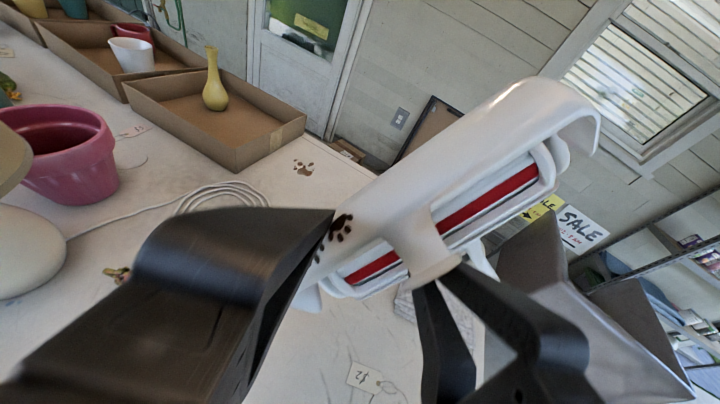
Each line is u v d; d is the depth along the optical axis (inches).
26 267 7.93
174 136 18.63
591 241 62.80
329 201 21.30
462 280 2.75
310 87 68.36
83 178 10.83
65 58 18.52
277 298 2.48
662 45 36.01
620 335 27.30
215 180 17.53
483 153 3.13
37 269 8.34
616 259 61.40
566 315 30.58
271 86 73.17
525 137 2.92
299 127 25.03
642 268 49.30
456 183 3.23
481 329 18.14
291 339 12.42
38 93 15.53
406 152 67.13
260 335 2.15
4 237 7.28
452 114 58.15
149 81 18.56
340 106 69.97
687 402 62.06
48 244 8.71
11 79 14.18
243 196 17.68
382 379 12.76
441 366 2.61
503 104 3.26
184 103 21.86
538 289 32.20
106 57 21.69
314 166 23.84
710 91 36.55
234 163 17.89
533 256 40.25
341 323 14.23
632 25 36.22
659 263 46.47
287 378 11.05
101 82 18.05
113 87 17.60
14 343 7.56
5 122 9.48
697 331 55.66
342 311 14.81
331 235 4.07
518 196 5.01
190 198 15.56
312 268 4.09
